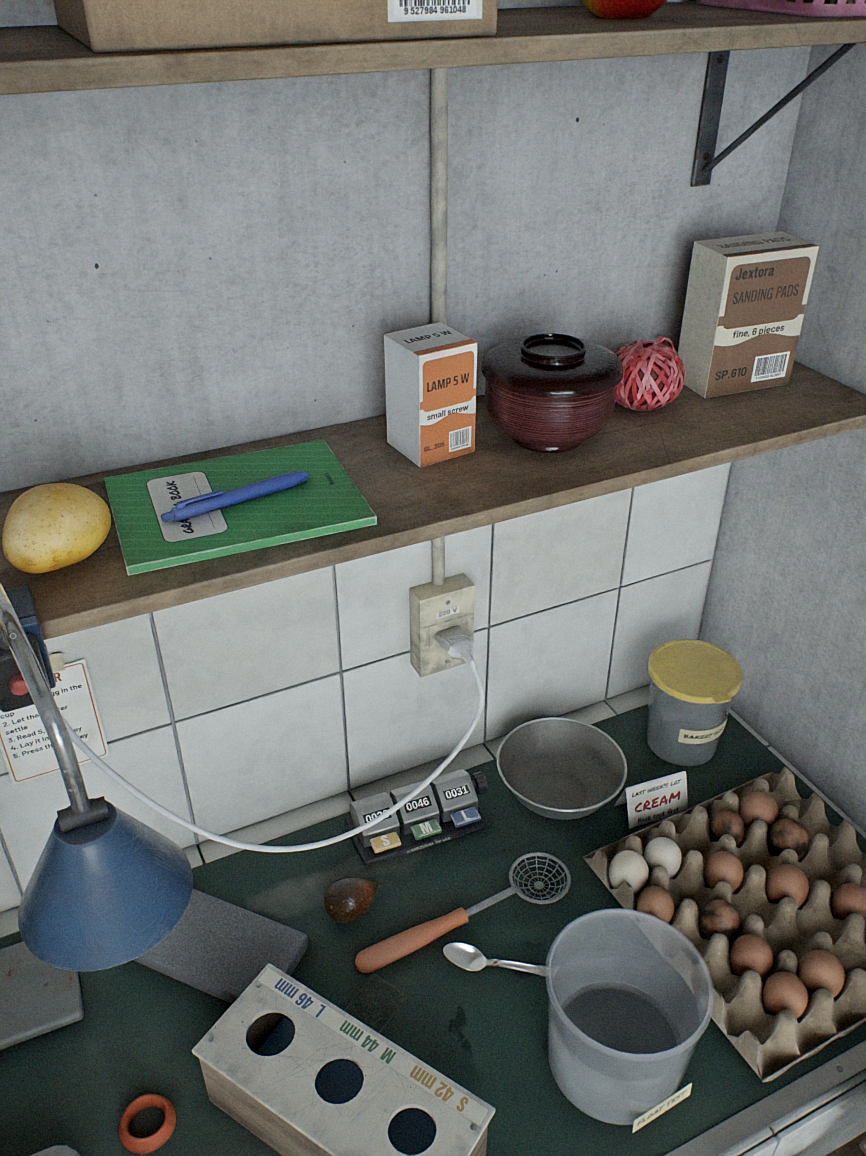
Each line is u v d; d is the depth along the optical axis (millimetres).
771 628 1283
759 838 1142
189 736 1094
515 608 1224
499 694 1294
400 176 879
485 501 849
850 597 1142
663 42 687
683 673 1249
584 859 1137
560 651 1306
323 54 591
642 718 1371
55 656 961
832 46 980
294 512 817
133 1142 884
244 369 907
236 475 871
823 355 1089
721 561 1343
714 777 1277
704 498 1278
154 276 828
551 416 872
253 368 910
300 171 837
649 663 1263
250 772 1164
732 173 1041
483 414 998
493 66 866
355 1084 919
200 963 1025
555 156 938
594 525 1211
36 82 533
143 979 1032
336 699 1166
